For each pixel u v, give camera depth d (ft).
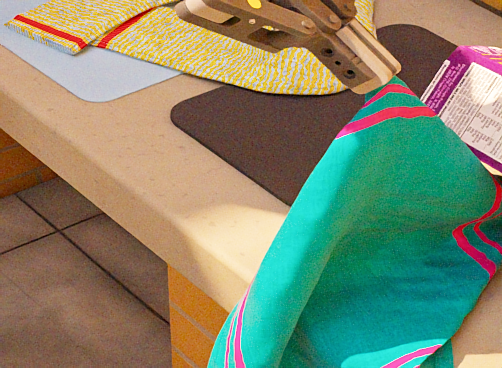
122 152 3.009
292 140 3.025
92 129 3.077
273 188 2.891
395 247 2.704
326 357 2.559
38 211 5.942
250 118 3.091
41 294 5.523
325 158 2.308
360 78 2.182
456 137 2.400
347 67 2.178
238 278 2.719
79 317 5.419
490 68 2.571
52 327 5.374
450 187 2.472
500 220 2.797
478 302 2.633
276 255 2.427
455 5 3.504
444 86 2.646
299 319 2.602
